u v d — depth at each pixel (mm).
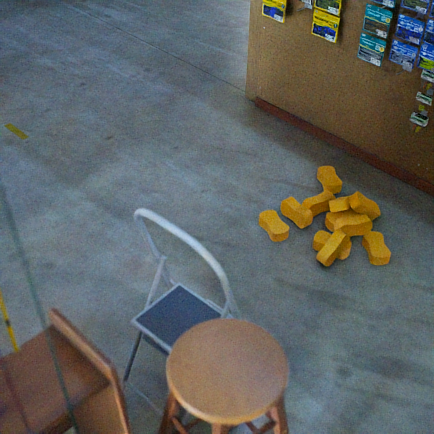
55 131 3817
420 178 3401
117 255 3020
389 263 3005
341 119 3605
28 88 4201
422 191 3426
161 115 3971
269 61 3794
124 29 4907
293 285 2889
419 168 3376
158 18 5070
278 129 3869
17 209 3265
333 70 3473
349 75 3410
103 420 1803
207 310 2174
